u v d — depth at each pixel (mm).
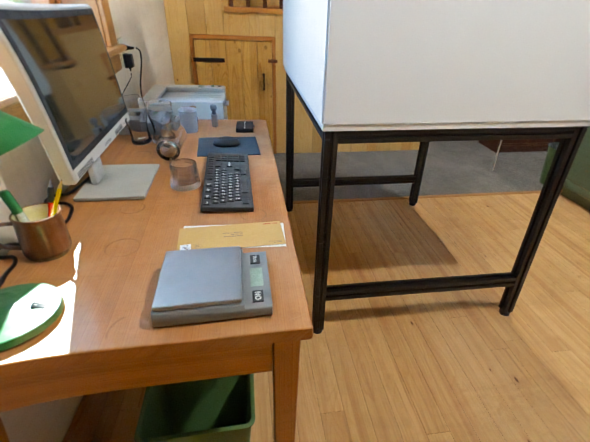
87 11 1082
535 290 1936
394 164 3355
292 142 2307
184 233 907
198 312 650
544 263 2142
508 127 1280
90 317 670
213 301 651
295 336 668
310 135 3453
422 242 2277
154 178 1169
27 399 665
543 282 1995
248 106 3211
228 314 665
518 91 1216
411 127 1221
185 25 2884
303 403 1348
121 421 1274
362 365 1496
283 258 838
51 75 827
